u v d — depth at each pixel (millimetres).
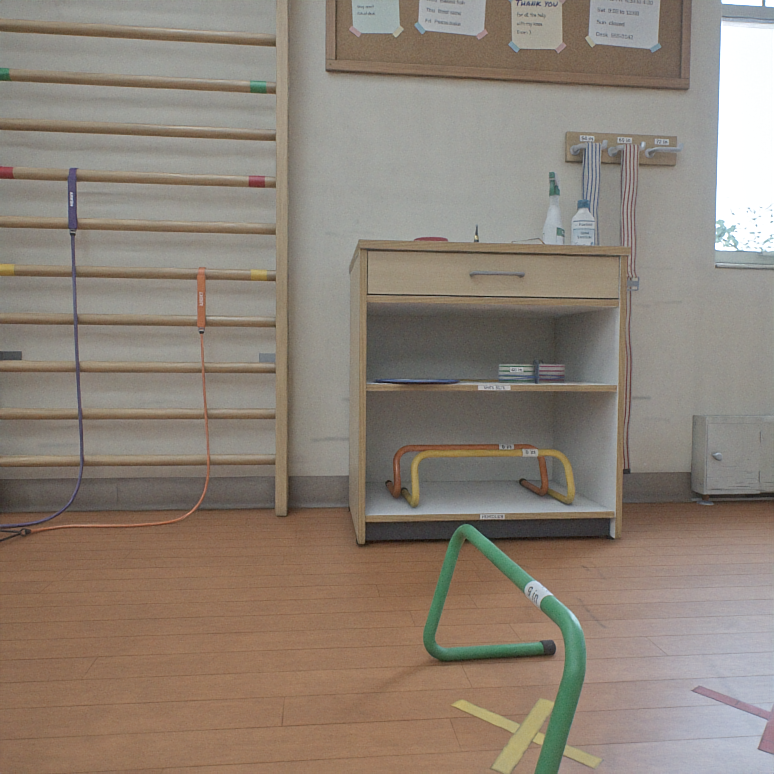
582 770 766
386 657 1055
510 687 960
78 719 866
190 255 2072
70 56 2013
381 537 1702
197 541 1721
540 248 1674
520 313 1983
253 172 2082
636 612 1253
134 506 2077
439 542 1729
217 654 1061
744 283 2265
